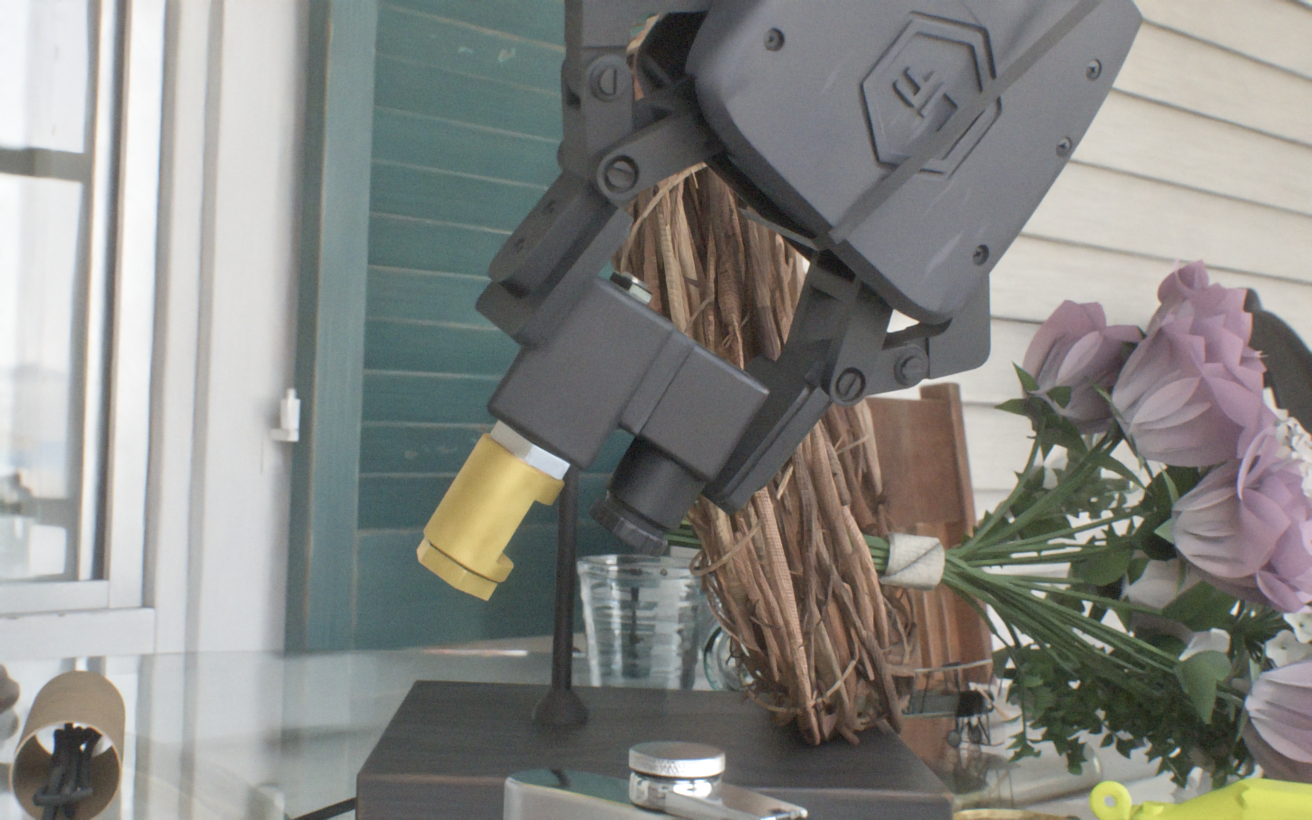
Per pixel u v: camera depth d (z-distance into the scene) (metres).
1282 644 0.768
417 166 1.522
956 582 0.809
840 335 0.457
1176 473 0.814
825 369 0.461
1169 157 2.525
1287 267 2.784
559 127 1.655
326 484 1.458
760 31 0.407
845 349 0.457
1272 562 0.709
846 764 0.745
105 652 1.391
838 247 0.433
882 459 1.601
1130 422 0.774
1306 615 0.771
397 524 1.537
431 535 0.442
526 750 0.748
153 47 1.425
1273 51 2.733
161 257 1.431
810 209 0.425
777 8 0.407
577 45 0.415
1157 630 0.875
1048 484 0.911
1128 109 2.458
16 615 1.347
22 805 0.735
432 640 1.546
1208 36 2.585
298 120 1.482
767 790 0.695
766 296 0.659
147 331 1.428
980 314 0.480
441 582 1.551
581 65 0.415
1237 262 2.666
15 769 0.750
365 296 1.482
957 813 0.808
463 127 1.557
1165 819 0.567
